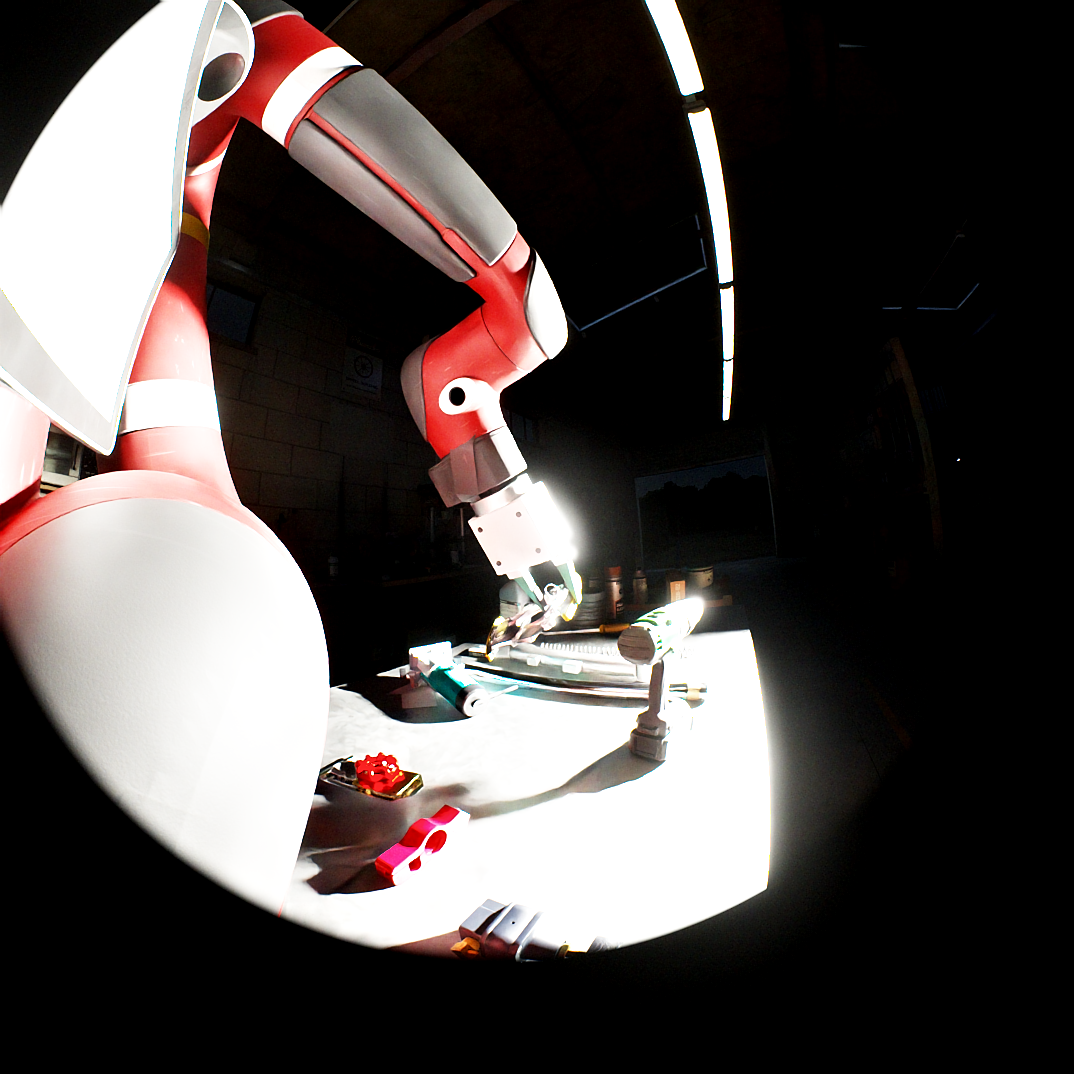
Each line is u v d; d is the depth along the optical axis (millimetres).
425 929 89
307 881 118
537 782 318
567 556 358
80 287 69
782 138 1841
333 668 1576
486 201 240
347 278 2857
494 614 2817
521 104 1730
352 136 177
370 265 2794
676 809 215
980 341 2329
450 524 3507
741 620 797
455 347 344
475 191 232
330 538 2393
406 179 206
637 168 2275
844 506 3077
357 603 2428
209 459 197
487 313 326
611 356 4723
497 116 1796
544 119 1850
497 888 143
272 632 62
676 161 2202
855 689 936
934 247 1900
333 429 2616
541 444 5731
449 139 1904
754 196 2507
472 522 383
